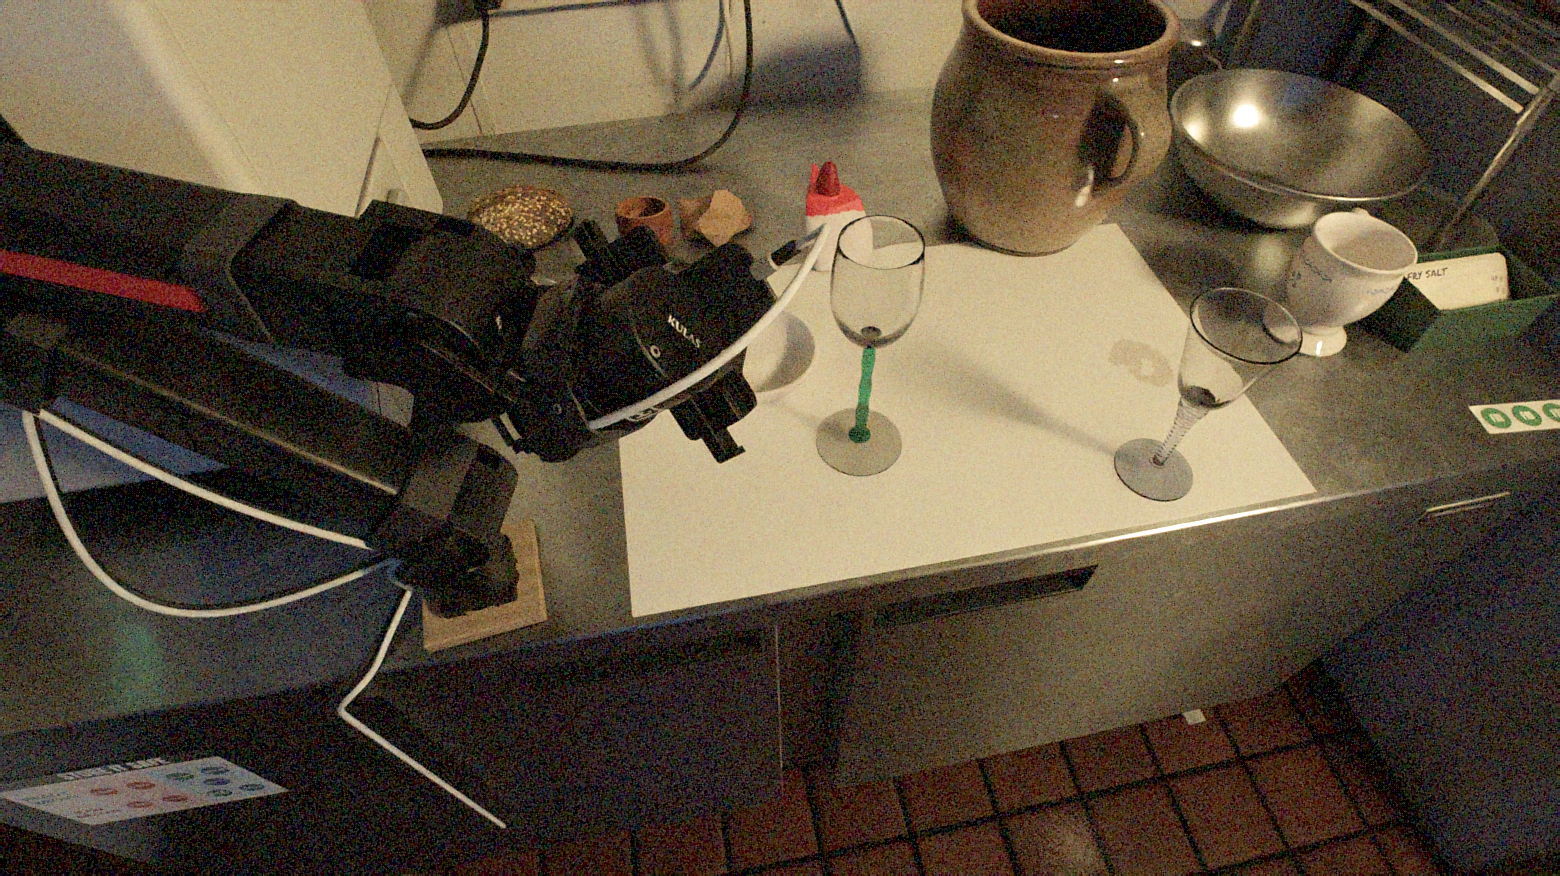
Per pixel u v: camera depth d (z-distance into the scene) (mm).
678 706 729
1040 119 673
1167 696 1075
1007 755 1331
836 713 915
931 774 1313
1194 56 975
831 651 840
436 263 329
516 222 820
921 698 855
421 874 1223
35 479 565
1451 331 716
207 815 729
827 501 632
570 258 834
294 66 508
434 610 562
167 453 571
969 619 697
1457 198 1016
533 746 741
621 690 671
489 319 338
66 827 689
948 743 1037
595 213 884
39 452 405
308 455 424
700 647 658
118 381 378
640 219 790
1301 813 1262
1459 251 746
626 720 732
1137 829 1253
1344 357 730
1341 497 632
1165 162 940
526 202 833
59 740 536
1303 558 746
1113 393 703
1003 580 625
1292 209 769
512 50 940
